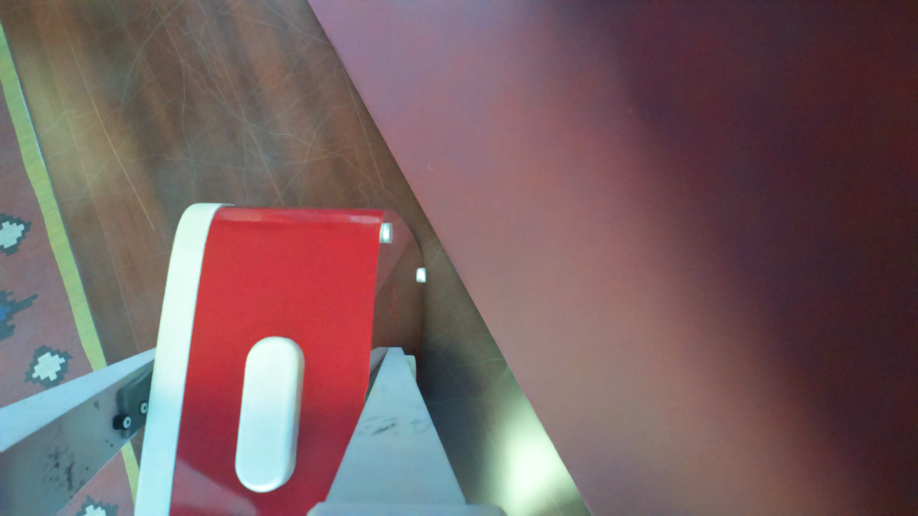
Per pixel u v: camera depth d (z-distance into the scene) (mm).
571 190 243
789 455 218
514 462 226
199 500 147
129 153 263
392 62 260
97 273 253
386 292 169
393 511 85
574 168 245
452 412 231
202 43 271
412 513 85
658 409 224
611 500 219
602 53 254
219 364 154
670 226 238
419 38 262
